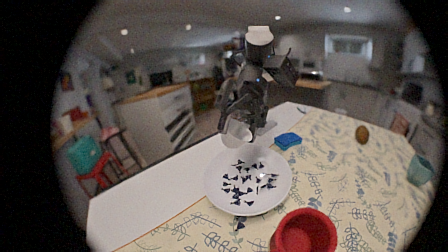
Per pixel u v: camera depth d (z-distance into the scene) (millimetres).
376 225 127
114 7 521
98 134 1218
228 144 241
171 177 312
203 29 2721
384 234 99
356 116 2098
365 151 358
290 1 1408
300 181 293
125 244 105
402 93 855
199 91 2862
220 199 239
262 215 219
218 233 183
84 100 873
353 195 218
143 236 140
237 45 1933
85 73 1628
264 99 513
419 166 130
